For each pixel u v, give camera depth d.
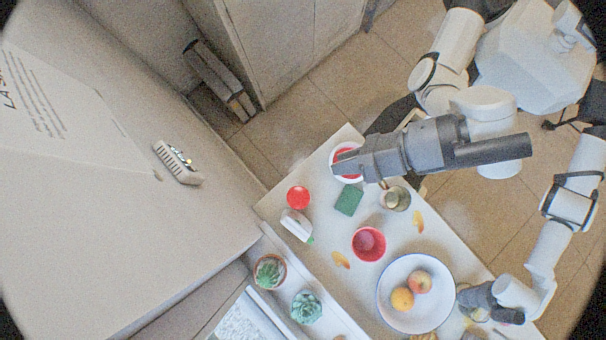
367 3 1.813
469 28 0.582
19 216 0.164
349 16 1.661
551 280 0.570
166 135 0.708
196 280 0.312
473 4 0.574
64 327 0.138
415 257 0.852
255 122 1.925
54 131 0.271
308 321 0.699
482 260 1.727
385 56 1.954
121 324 0.177
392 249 0.906
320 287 0.781
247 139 1.910
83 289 0.171
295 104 1.931
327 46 1.799
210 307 0.480
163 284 0.254
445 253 0.896
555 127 1.726
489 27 0.631
